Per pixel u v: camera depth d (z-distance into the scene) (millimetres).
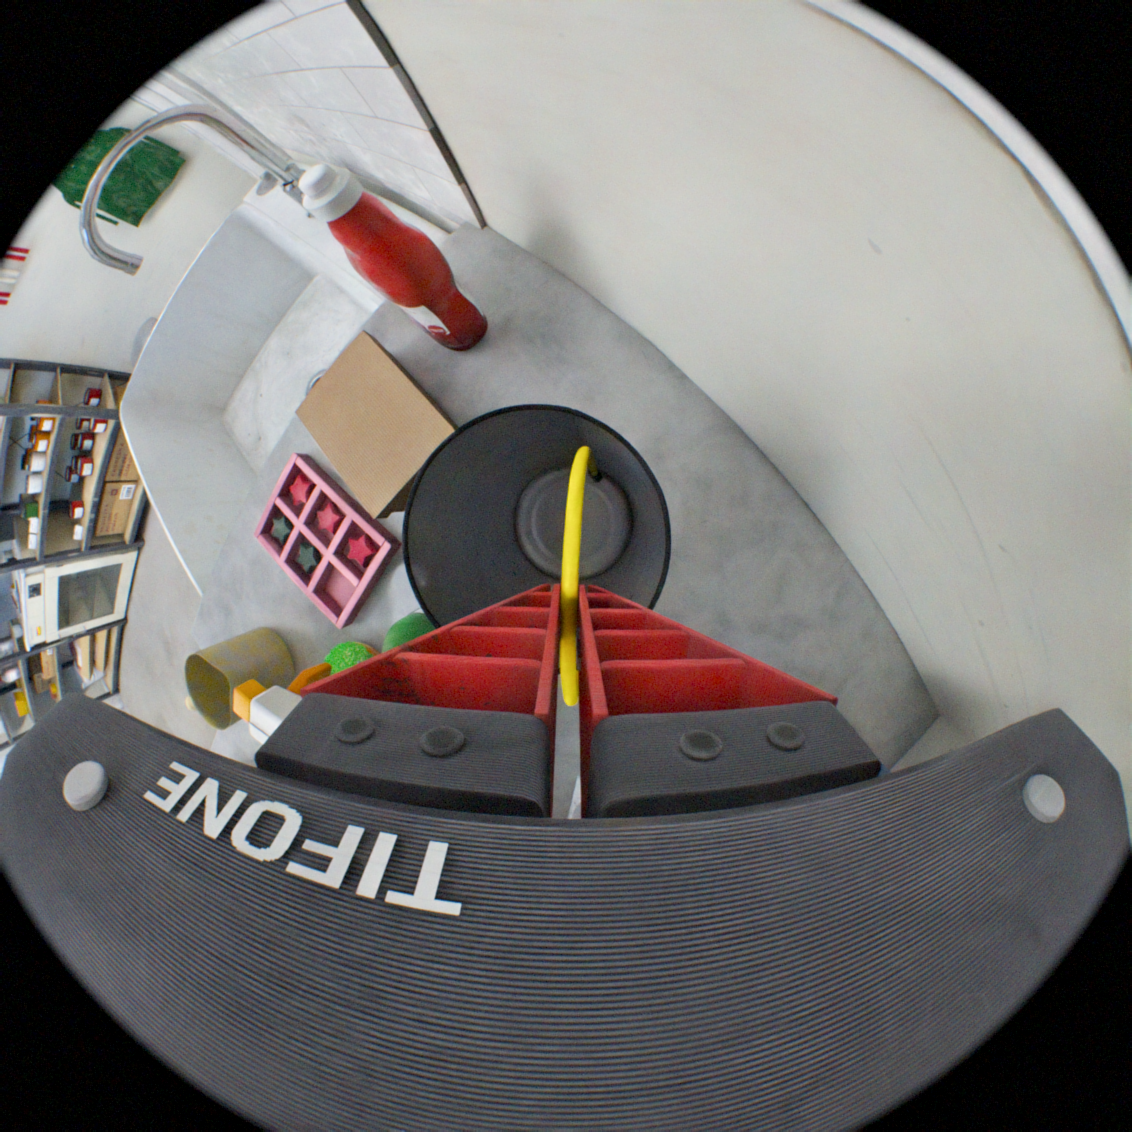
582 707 68
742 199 107
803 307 139
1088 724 69
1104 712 54
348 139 223
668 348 301
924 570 207
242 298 553
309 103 151
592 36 53
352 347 291
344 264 368
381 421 298
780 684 51
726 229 131
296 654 399
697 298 204
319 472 351
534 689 59
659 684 58
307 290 678
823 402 188
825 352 153
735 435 320
